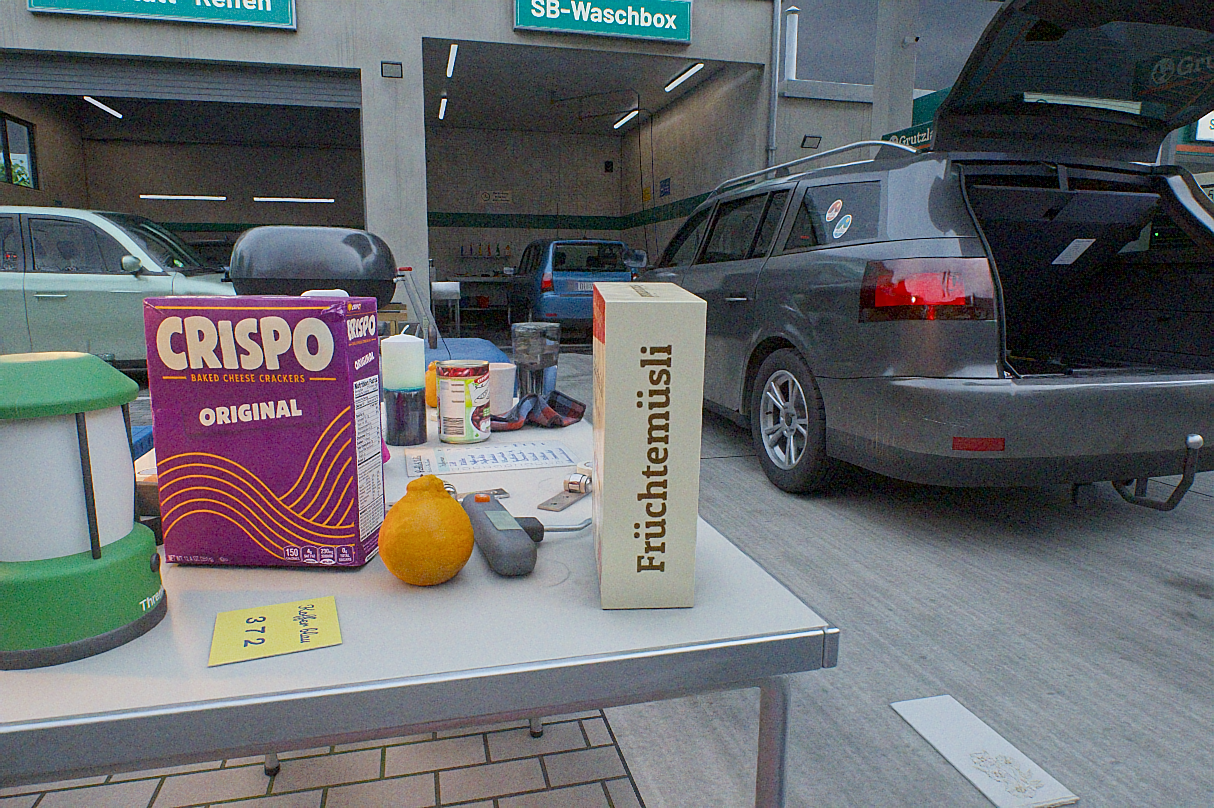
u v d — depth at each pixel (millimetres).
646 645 470
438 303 16009
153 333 560
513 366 1244
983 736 1505
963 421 2352
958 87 2520
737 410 3732
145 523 624
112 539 470
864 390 2652
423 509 543
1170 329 3004
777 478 3274
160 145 14242
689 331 475
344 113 14944
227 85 8484
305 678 429
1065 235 2989
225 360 559
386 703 426
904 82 7834
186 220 14564
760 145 9966
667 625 497
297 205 15012
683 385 483
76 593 443
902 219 2584
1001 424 2345
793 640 487
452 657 454
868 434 2661
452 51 10001
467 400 1017
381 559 610
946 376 2382
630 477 496
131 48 7983
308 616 504
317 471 567
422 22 8650
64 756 388
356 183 15215
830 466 3010
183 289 5901
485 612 515
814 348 2916
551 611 517
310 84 8684
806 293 2967
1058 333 3497
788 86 9801
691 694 500
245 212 14799
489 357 1527
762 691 522
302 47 8388
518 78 11668
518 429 1130
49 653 437
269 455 568
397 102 8727
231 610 515
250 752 432
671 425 489
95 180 14070
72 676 428
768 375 3341
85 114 13852
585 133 16175
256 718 409
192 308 553
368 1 8475
